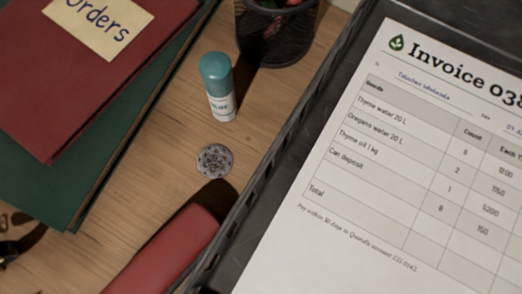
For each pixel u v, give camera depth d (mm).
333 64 292
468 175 283
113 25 358
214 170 354
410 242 269
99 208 343
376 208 276
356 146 289
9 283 324
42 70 344
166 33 355
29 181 326
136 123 359
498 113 298
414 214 275
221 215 342
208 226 297
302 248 267
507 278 262
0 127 340
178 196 347
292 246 268
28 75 342
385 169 284
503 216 275
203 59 279
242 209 236
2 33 355
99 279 325
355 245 268
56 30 356
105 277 326
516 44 302
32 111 332
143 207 344
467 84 305
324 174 283
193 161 357
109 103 345
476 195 279
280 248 267
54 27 357
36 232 337
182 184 350
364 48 315
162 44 363
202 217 299
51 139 324
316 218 274
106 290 270
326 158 287
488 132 293
